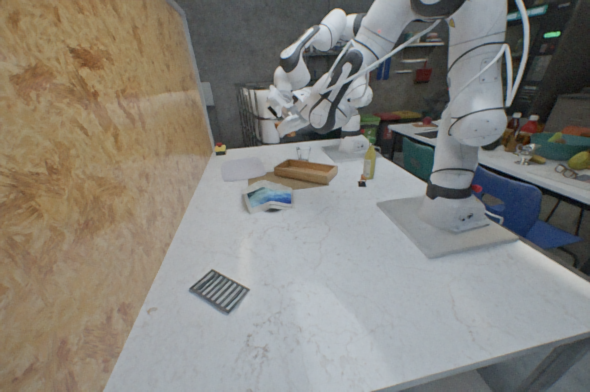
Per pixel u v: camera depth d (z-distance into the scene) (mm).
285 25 3026
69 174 396
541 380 649
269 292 574
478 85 542
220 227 831
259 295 568
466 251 669
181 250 729
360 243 720
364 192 1017
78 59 453
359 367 421
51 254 344
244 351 454
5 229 288
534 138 1378
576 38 2450
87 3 502
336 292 565
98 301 422
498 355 428
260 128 1936
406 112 3719
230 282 607
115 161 526
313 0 2958
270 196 901
